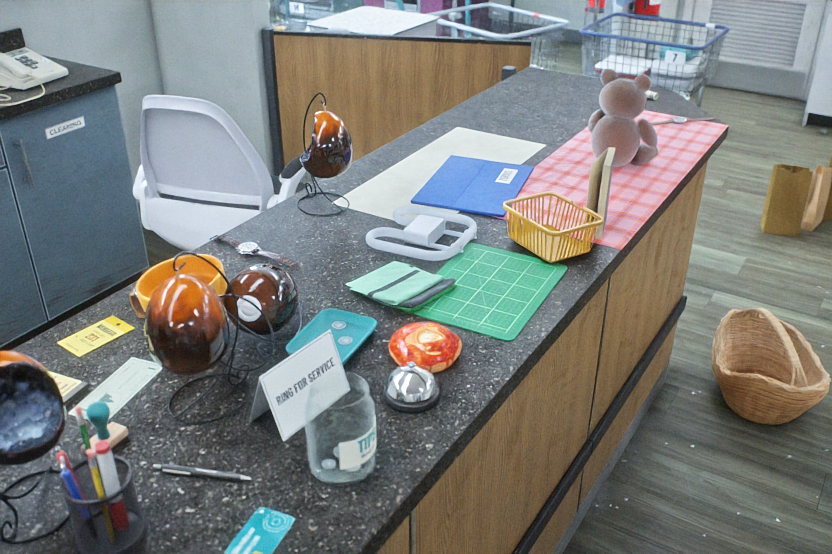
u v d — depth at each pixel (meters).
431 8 6.479
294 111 3.508
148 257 3.586
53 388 1.022
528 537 1.763
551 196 1.746
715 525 2.249
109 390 1.282
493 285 1.559
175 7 3.522
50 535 1.028
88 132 2.886
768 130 4.992
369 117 3.463
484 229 1.771
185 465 1.138
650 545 2.189
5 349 2.901
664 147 2.194
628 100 1.954
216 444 1.176
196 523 1.046
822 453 2.498
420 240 1.687
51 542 1.018
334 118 1.750
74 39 3.322
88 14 3.346
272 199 2.682
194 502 1.077
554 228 1.752
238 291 1.340
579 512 2.209
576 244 1.698
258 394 1.181
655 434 2.577
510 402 1.454
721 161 4.554
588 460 2.113
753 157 4.607
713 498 2.337
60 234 2.900
